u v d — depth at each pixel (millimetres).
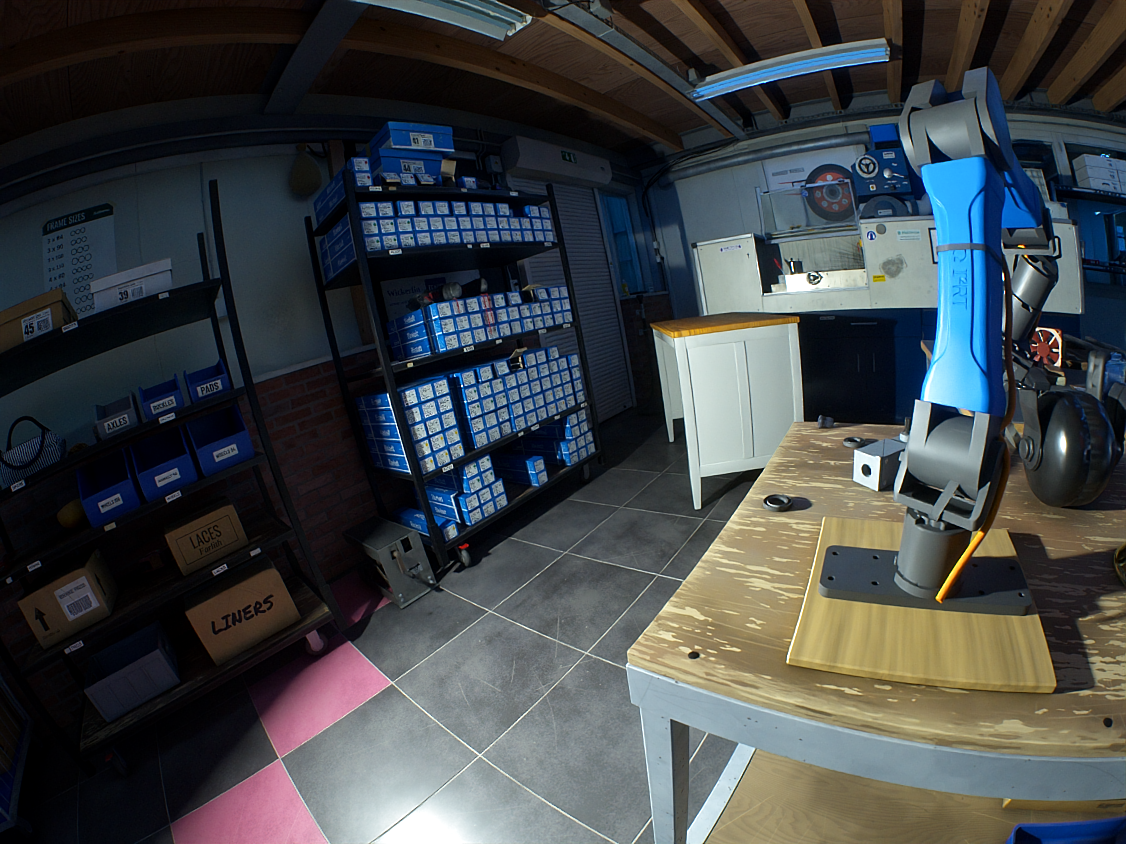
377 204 1581
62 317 758
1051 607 191
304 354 2157
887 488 458
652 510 2281
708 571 410
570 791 894
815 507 468
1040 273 264
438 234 1830
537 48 2038
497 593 1834
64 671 1027
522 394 2308
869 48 1449
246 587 1357
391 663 1482
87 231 1121
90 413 1296
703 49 2131
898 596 268
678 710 315
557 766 976
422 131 1698
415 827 825
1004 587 220
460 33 1728
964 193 187
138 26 596
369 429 2096
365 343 2388
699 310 4786
